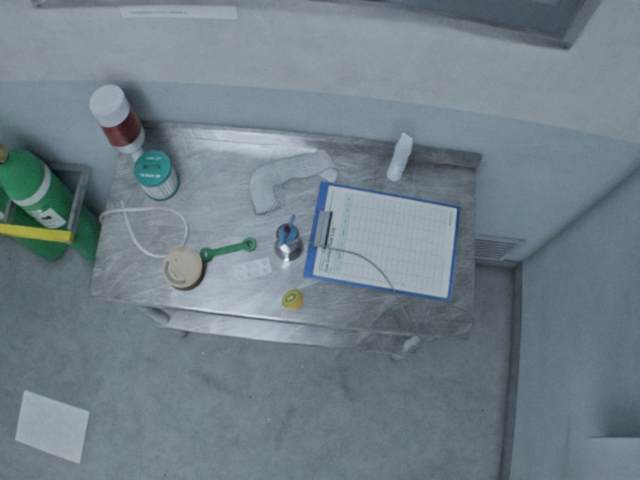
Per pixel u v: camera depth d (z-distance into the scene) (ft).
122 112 3.527
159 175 3.968
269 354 6.718
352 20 2.913
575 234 5.187
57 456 6.309
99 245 4.165
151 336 6.757
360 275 4.106
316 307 4.054
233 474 6.318
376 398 6.583
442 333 4.008
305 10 2.768
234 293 4.076
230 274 4.113
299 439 6.444
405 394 6.596
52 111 4.194
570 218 5.197
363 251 4.155
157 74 3.613
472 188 4.315
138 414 6.492
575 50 2.812
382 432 6.471
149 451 6.371
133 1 2.758
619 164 3.985
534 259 6.298
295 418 6.513
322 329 5.819
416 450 6.410
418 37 2.980
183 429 6.456
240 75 3.565
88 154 4.990
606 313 4.350
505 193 4.863
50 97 3.970
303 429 6.478
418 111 3.758
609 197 4.487
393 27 2.926
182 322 5.824
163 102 3.980
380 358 6.714
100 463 6.308
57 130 4.531
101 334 6.752
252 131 4.247
